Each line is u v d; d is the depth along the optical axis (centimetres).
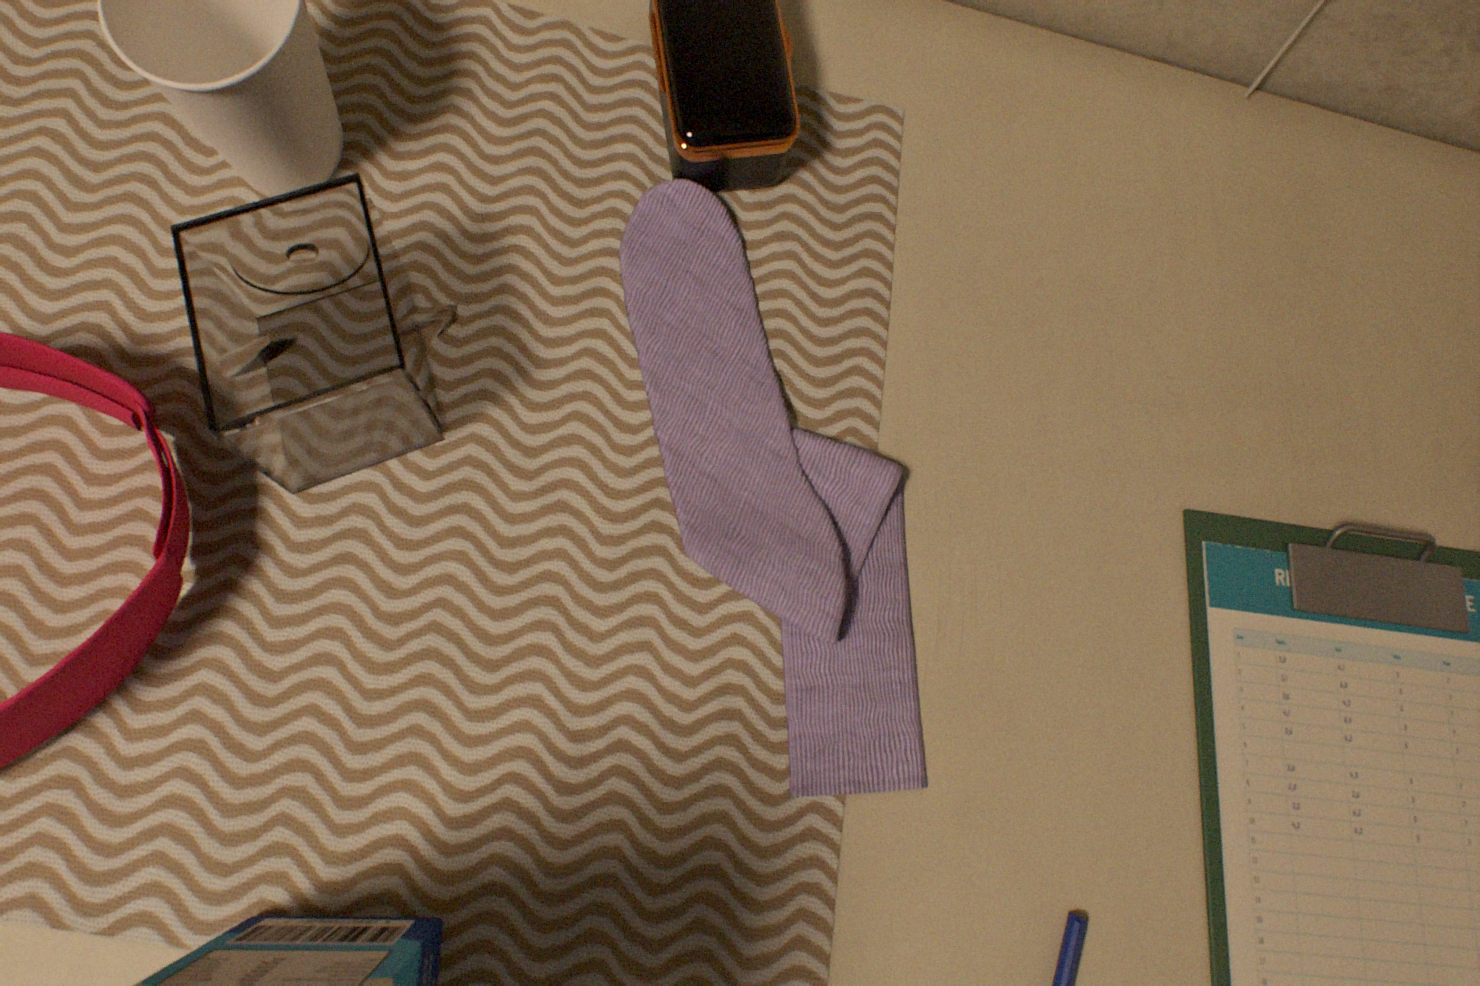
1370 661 43.1
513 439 39.8
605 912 35.8
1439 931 40.4
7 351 33.3
